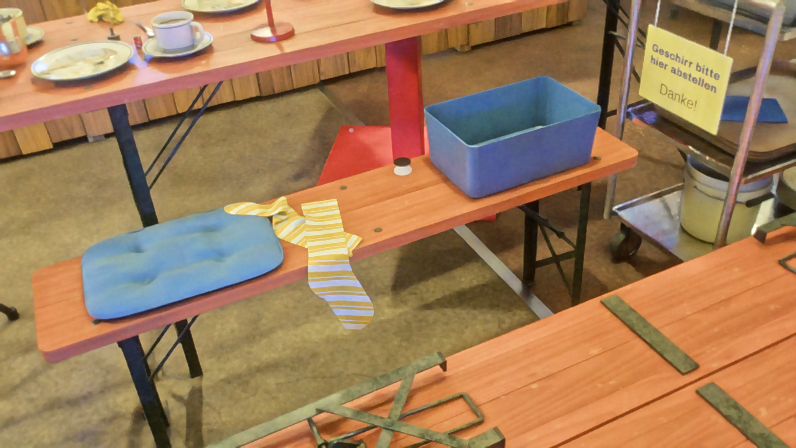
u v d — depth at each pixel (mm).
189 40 1401
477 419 1153
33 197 2499
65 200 2470
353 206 1461
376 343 1811
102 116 2766
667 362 1239
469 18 1540
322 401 1159
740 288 1388
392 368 1738
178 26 1373
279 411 1648
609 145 1605
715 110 1499
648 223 1928
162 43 1392
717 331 1295
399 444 1133
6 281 2112
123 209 2401
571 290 1794
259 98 3067
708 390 1173
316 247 1346
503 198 1454
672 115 1738
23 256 2212
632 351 1268
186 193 2462
